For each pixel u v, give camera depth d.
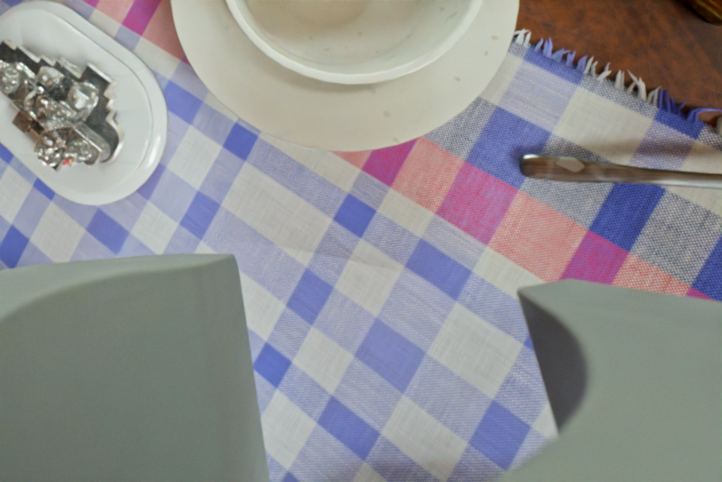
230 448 0.064
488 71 0.172
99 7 0.244
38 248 0.233
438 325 0.178
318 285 0.193
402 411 0.177
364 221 0.191
